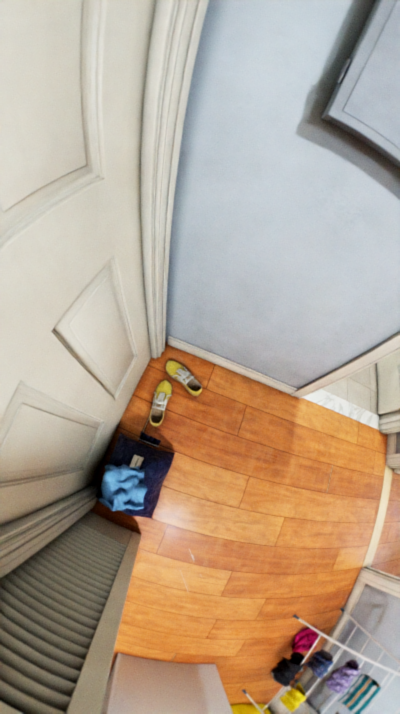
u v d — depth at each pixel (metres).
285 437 1.122
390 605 0.365
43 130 0.093
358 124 0.124
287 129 0.223
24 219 0.160
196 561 0.762
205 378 1.182
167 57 0.088
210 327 0.950
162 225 0.456
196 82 0.168
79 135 0.137
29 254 0.191
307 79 0.111
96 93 0.100
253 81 0.147
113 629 0.183
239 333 0.912
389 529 0.919
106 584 0.344
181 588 0.676
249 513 0.914
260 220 0.444
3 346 0.206
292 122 0.206
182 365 1.188
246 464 1.025
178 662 0.383
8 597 0.120
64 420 0.447
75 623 0.155
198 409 1.104
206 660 0.409
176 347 1.218
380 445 1.211
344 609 0.599
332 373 0.872
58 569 0.298
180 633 0.518
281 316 0.725
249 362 1.102
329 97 0.128
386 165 0.190
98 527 0.656
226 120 0.241
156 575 0.693
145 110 0.180
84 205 0.235
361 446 1.181
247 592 0.698
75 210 0.225
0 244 0.144
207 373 1.197
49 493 0.427
